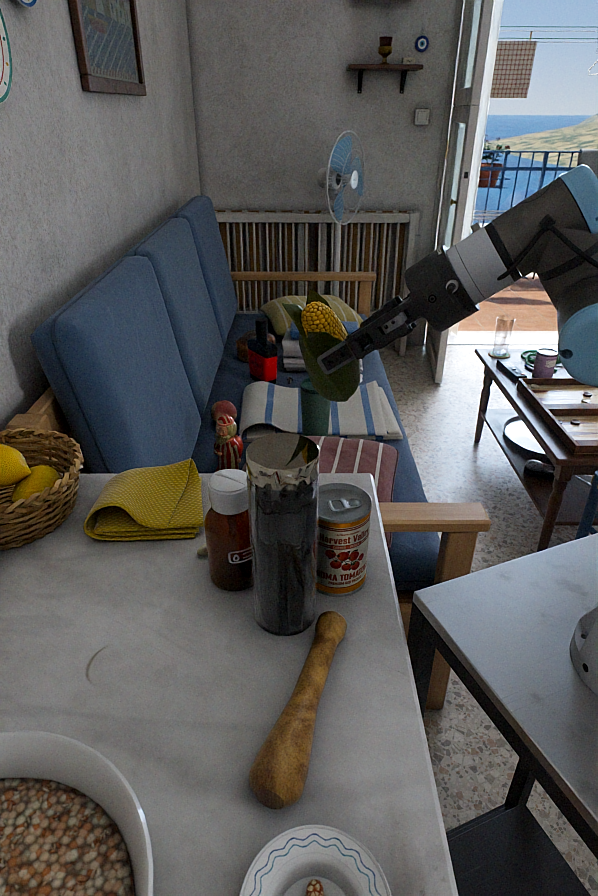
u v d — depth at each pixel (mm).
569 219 511
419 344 3648
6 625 626
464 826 1075
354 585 664
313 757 500
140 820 369
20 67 1119
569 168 4685
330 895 408
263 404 1859
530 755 535
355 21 2808
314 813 460
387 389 2083
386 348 3593
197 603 655
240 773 488
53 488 721
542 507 1892
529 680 579
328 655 561
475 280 553
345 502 644
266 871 407
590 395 1993
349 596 665
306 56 2878
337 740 513
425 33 2834
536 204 522
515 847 938
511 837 951
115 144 1700
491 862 919
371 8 2783
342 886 410
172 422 1468
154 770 490
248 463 527
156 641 608
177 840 443
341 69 2907
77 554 726
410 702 546
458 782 1277
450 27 2822
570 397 1993
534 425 1832
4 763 425
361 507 639
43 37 1220
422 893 413
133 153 1885
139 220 1956
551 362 2094
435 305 567
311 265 3364
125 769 490
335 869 414
